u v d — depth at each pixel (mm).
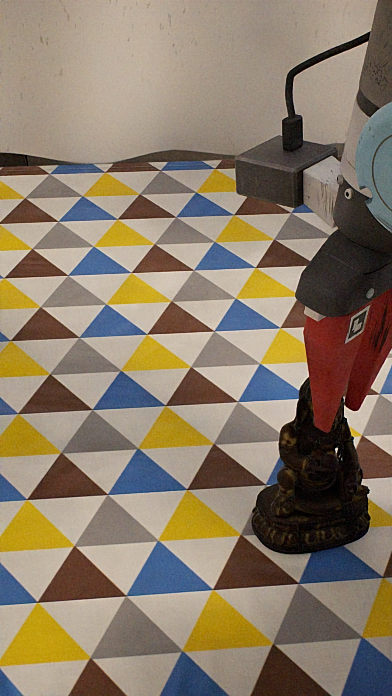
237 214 1353
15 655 849
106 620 877
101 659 848
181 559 927
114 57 1398
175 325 1177
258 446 1036
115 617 879
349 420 1068
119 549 934
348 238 823
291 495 923
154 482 996
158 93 1441
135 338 1157
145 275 1247
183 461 1018
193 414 1068
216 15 1403
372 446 1040
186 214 1350
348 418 1070
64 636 864
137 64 1415
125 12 1384
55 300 1205
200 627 874
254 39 1412
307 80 1452
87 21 1375
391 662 853
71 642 859
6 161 2391
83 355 1133
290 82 850
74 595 895
